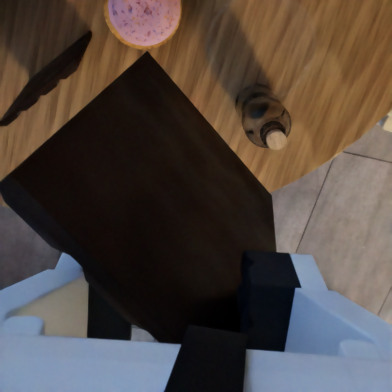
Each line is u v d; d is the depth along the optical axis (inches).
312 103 20.83
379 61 20.33
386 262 60.36
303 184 55.41
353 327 3.63
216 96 20.42
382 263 60.38
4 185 3.31
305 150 21.65
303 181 55.26
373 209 57.31
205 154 6.80
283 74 20.25
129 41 18.02
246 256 4.52
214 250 5.12
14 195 3.33
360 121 21.30
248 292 4.24
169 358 2.66
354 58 20.20
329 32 19.72
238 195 6.86
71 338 2.78
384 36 19.94
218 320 4.31
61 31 19.00
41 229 3.42
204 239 5.09
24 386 2.39
